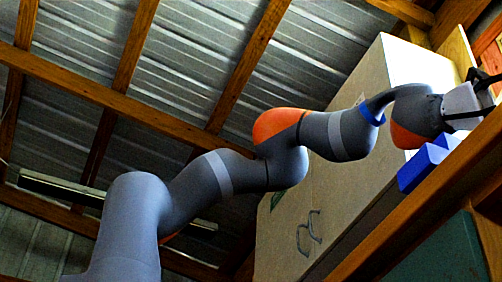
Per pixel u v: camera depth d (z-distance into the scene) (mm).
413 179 959
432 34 2563
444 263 853
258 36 2948
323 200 2052
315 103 3219
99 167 3874
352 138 1432
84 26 3146
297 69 3087
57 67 3291
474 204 863
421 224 945
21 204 4071
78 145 3805
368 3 2769
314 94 3177
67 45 3257
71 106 3559
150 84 3339
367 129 1438
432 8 2733
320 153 1501
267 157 1567
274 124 1540
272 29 2907
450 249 850
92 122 3618
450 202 902
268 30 2915
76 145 3802
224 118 3353
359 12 2808
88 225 4176
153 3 2928
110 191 1413
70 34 3203
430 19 2637
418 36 2559
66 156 3877
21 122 3747
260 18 2926
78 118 3643
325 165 2135
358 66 2136
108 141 3664
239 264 4342
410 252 980
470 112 1186
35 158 3949
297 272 2067
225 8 2921
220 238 4168
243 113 3362
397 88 1390
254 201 3843
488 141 801
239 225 4032
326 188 2060
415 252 931
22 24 3159
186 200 1501
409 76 1918
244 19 2944
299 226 2093
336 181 1998
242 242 4089
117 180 1432
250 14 2924
